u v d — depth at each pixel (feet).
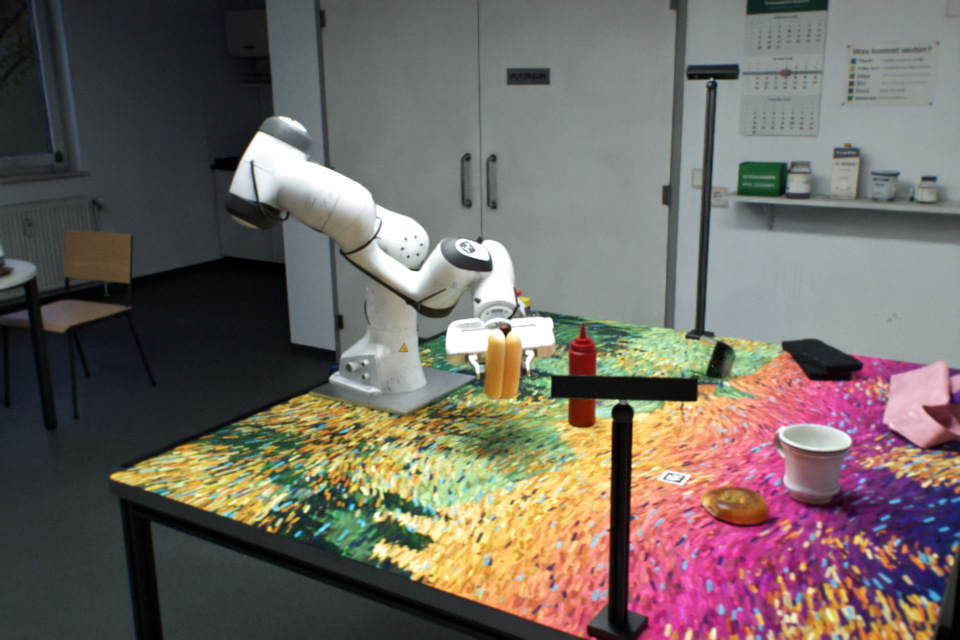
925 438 5.584
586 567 4.316
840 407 6.303
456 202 14.670
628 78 12.678
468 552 4.464
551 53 13.210
